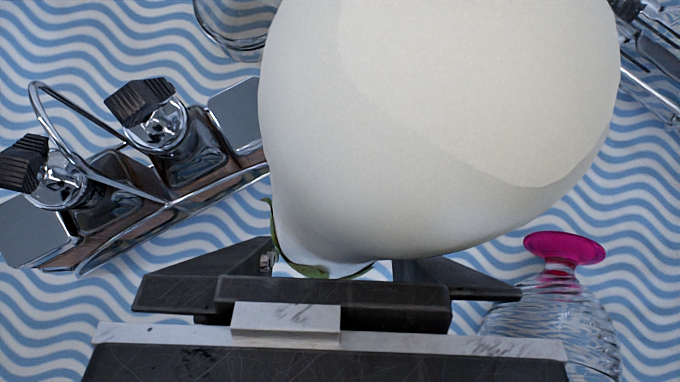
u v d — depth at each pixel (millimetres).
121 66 463
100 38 464
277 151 107
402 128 83
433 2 78
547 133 83
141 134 284
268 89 102
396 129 83
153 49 467
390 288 111
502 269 469
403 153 85
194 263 136
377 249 114
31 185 254
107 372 100
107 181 256
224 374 101
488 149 82
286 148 101
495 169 84
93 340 106
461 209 91
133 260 447
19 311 437
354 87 83
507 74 78
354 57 82
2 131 450
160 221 421
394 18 79
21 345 434
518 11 78
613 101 93
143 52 466
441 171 86
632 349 471
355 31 82
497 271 469
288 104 95
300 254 182
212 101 357
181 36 470
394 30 79
